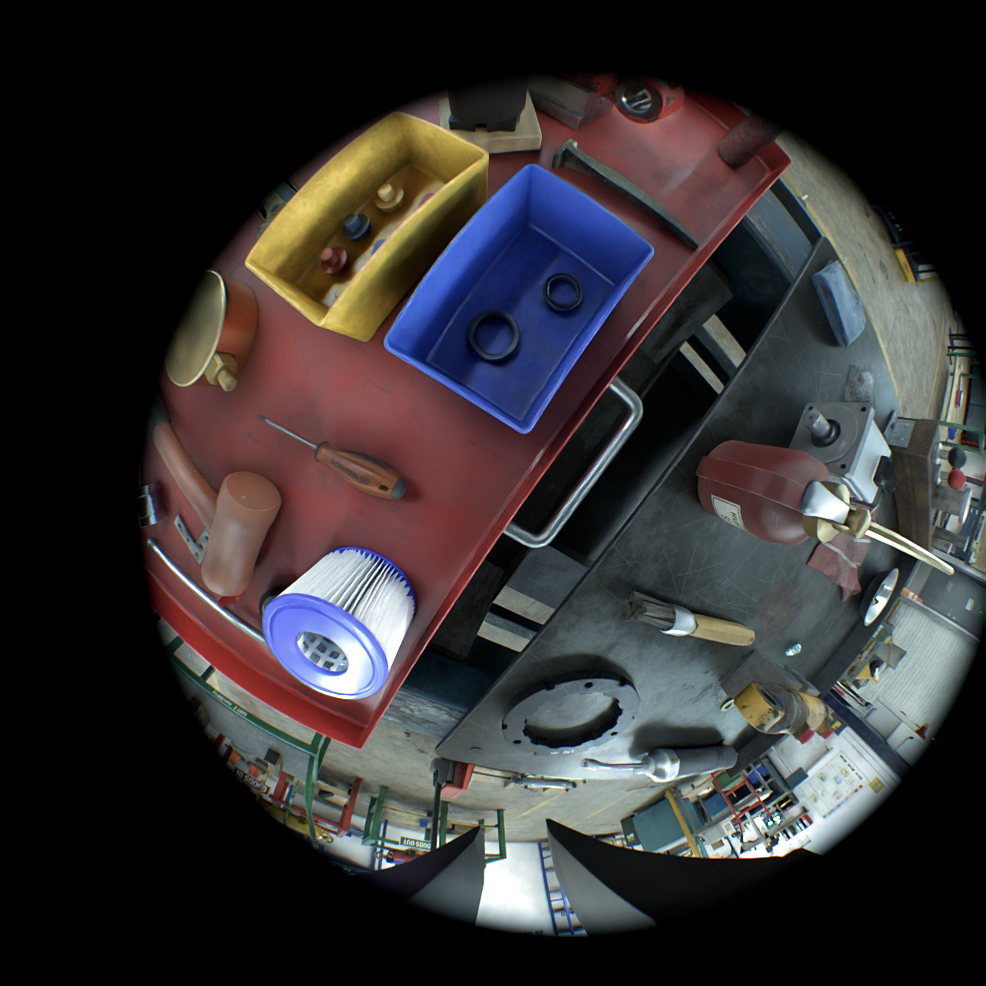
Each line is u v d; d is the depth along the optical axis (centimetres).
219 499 12.3
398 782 176.6
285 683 22.7
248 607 19.3
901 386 166.7
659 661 31.7
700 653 33.3
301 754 71.0
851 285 20.3
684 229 17.4
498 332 18.0
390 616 18.5
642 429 74.1
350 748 152.2
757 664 35.1
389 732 152.5
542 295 17.8
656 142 14.6
